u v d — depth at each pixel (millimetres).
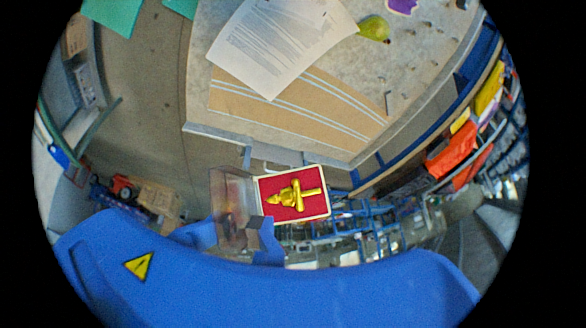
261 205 134
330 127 459
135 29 400
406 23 170
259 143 496
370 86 335
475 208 4095
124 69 588
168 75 766
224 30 219
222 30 219
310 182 131
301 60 287
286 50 268
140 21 375
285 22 219
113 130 1033
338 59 283
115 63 507
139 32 434
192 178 1976
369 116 420
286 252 5899
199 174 1877
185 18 493
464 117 228
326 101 380
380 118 426
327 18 207
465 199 5591
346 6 179
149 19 398
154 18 410
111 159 1506
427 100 306
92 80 379
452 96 832
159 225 3718
